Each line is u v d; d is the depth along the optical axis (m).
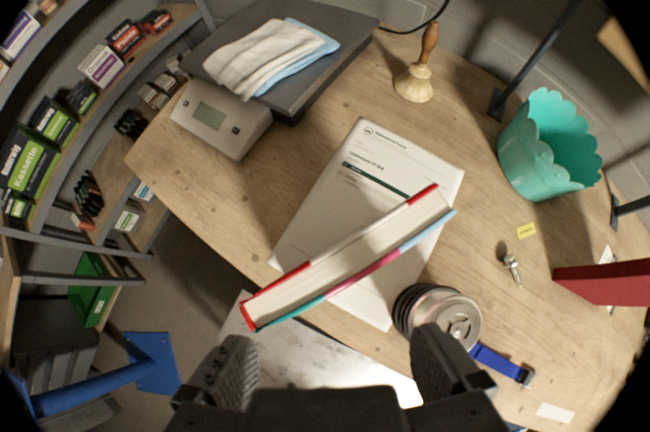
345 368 0.379
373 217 0.358
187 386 0.065
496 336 0.290
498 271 0.317
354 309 0.326
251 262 0.355
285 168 0.389
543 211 0.331
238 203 0.381
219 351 0.090
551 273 0.301
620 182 0.301
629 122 0.201
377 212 0.359
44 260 0.831
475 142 0.376
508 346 0.282
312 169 0.385
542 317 0.284
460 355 0.072
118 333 1.187
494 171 0.359
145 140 0.439
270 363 0.391
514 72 0.368
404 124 0.394
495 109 0.386
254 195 0.382
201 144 0.418
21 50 0.242
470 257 0.329
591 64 0.207
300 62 0.337
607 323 0.244
